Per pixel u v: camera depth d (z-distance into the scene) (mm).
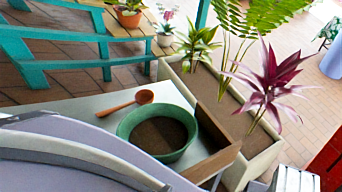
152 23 2330
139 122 886
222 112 1734
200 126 1063
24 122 402
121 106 932
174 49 2195
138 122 881
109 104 949
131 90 1043
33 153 373
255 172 1663
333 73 3745
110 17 1794
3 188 350
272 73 1236
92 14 1567
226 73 1353
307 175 535
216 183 1096
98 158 357
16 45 1548
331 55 3648
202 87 1845
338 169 1771
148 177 358
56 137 392
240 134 1649
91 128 411
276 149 1668
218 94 1746
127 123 826
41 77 1690
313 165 1923
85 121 873
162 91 1119
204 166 800
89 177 362
